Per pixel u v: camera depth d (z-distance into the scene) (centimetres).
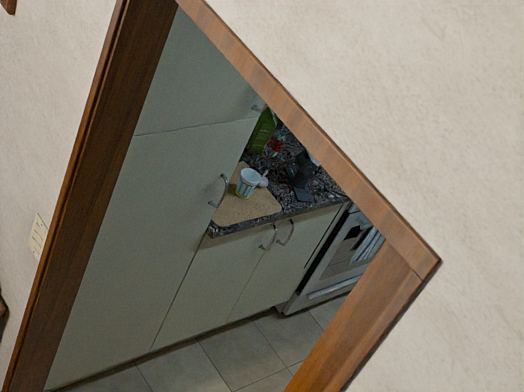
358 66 113.9
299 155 302.5
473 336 106.8
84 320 268.2
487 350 105.5
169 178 237.6
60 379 288.6
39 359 234.4
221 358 349.5
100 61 164.2
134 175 225.8
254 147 311.8
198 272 293.7
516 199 98.4
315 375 138.5
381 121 112.4
